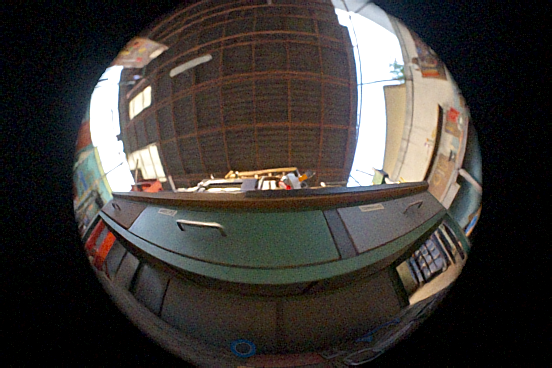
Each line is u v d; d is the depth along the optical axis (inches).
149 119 114.49
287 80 113.55
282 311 17.46
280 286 13.33
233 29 65.40
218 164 163.98
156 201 13.00
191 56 79.22
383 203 12.35
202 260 7.53
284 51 92.07
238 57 93.73
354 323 10.83
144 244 6.93
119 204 11.10
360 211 11.76
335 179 179.78
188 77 96.92
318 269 7.15
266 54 94.08
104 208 8.26
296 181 30.69
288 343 9.48
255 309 18.04
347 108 127.88
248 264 7.63
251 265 7.57
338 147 155.03
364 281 19.52
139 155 141.38
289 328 13.39
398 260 18.10
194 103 117.47
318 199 12.97
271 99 125.87
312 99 125.60
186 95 107.46
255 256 8.26
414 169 53.35
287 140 150.84
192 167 163.55
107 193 78.80
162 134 131.68
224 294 19.39
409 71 25.91
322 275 6.68
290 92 121.71
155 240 7.80
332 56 91.43
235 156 158.74
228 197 13.17
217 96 118.34
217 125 136.81
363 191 13.29
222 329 11.47
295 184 29.66
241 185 22.96
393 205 11.70
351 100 119.50
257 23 62.80
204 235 9.64
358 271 13.44
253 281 6.54
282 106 129.69
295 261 7.84
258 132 144.82
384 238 8.09
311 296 19.44
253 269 7.38
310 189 13.93
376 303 13.42
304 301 19.74
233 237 9.77
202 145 148.86
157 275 18.68
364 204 12.90
